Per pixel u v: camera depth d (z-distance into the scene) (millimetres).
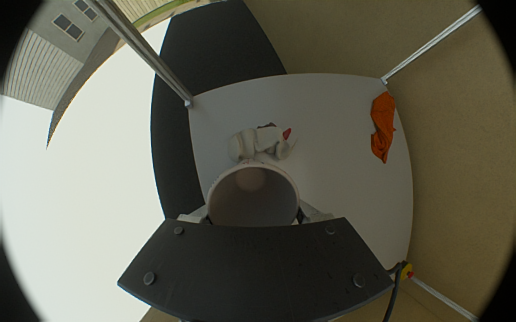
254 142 221
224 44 1288
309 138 261
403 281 226
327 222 59
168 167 1154
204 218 83
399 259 242
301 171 255
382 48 237
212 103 260
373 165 262
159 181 1139
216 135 255
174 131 1183
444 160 143
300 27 634
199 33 1308
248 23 1343
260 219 125
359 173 259
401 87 246
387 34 179
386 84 278
